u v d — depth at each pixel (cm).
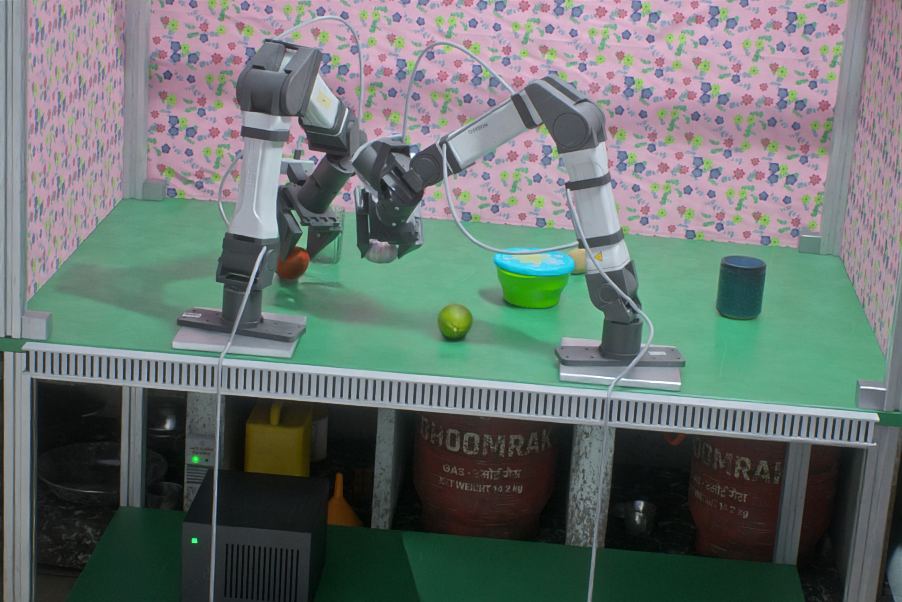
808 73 389.3
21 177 307.7
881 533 316.4
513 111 313.7
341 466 478.4
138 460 415.9
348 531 414.2
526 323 340.3
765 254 393.0
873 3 379.5
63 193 352.0
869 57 378.8
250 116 316.8
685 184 397.2
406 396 310.9
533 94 309.8
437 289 355.8
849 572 321.6
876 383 310.9
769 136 393.4
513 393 309.7
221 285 349.5
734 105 392.0
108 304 335.0
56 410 490.1
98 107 373.6
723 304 350.1
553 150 396.9
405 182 324.3
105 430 490.5
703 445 432.5
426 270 366.8
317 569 384.5
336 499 441.0
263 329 320.2
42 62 330.3
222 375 311.6
